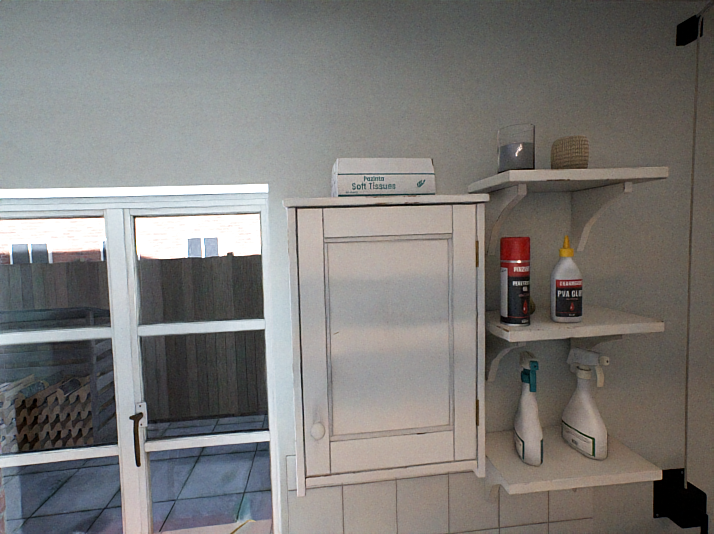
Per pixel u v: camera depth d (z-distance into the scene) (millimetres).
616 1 928
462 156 908
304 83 859
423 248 744
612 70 937
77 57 805
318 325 721
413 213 729
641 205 966
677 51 953
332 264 726
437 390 764
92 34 805
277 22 845
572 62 925
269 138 857
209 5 827
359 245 730
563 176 727
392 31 874
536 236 940
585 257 958
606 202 833
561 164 774
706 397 1017
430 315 753
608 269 967
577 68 927
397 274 741
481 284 752
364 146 882
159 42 820
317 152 871
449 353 756
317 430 701
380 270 737
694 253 990
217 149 846
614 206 959
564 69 924
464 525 954
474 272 749
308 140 867
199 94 835
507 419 959
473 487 951
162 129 831
